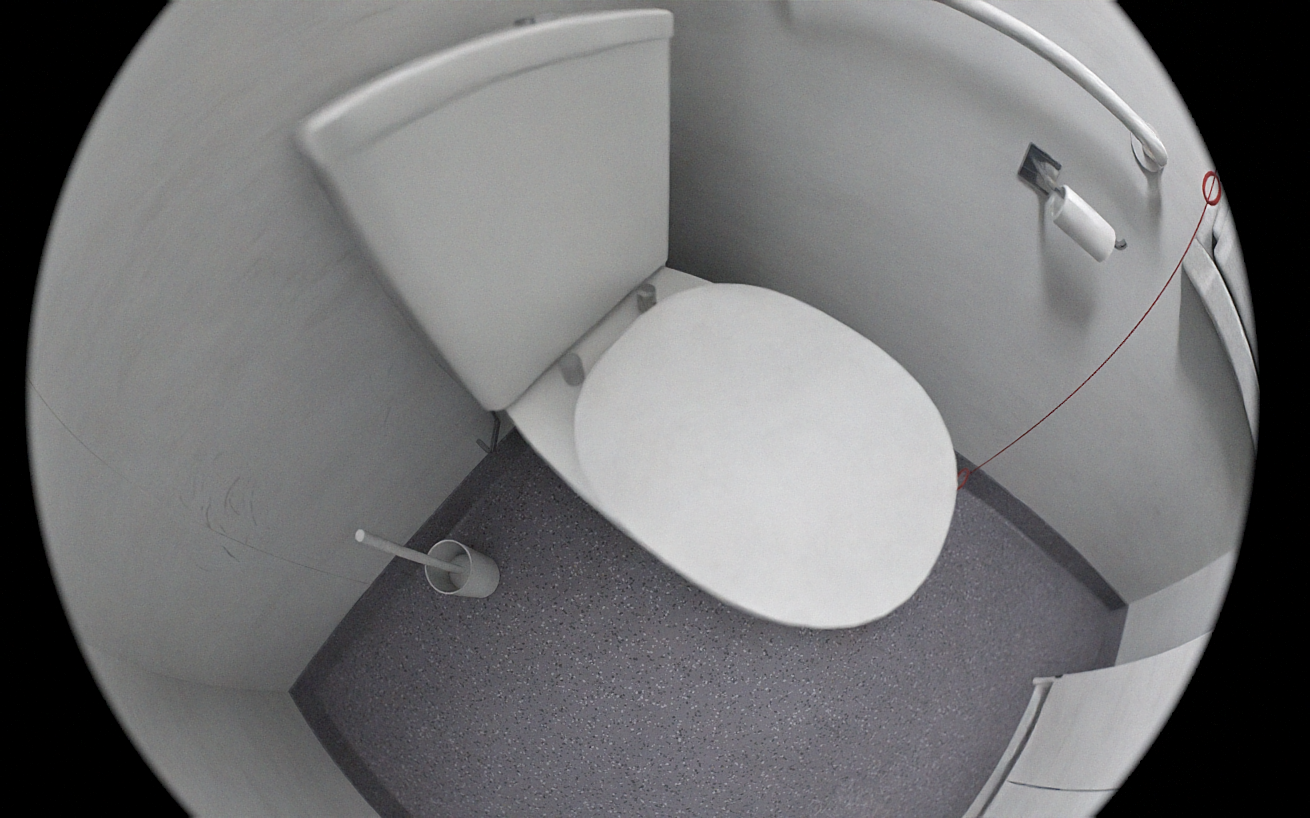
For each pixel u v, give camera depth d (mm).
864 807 380
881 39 290
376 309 412
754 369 420
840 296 690
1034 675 430
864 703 534
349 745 459
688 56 493
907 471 345
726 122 565
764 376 415
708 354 434
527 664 633
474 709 572
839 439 370
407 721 536
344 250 333
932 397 678
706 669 620
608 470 372
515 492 833
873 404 389
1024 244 346
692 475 362
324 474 440
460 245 276
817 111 449
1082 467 427
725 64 471
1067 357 374
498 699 589
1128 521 325
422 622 670
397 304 345
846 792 417
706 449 374
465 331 332
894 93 345
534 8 306
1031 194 289
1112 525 377
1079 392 378
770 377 414
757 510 339
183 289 169
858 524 322
